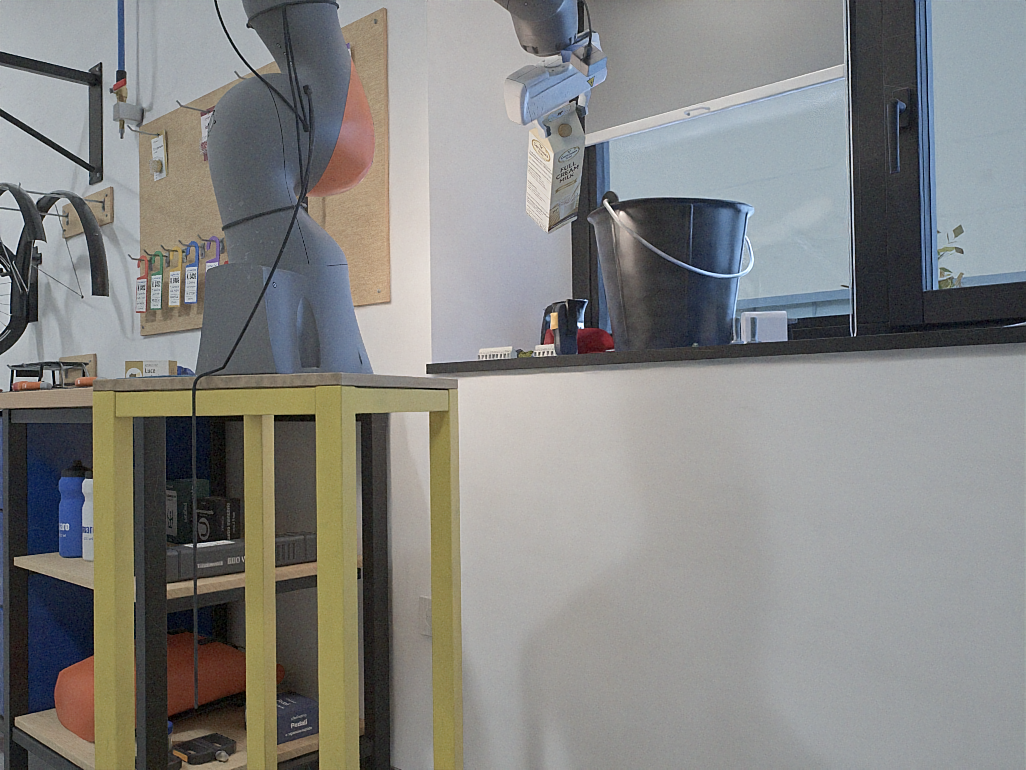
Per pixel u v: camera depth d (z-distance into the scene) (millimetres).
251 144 1283
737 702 1435
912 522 1253
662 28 2055
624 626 1585
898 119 1651
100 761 1242
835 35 1778
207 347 1259
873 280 1748
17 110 3626
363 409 1192
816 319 1832
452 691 1448
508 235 2106
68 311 3266
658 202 1618
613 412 1603
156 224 2775
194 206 2613
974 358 1199
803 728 1360
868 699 1293
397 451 2007
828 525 1334
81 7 3198
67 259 3274
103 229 3065
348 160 1366
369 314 2077
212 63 2570
